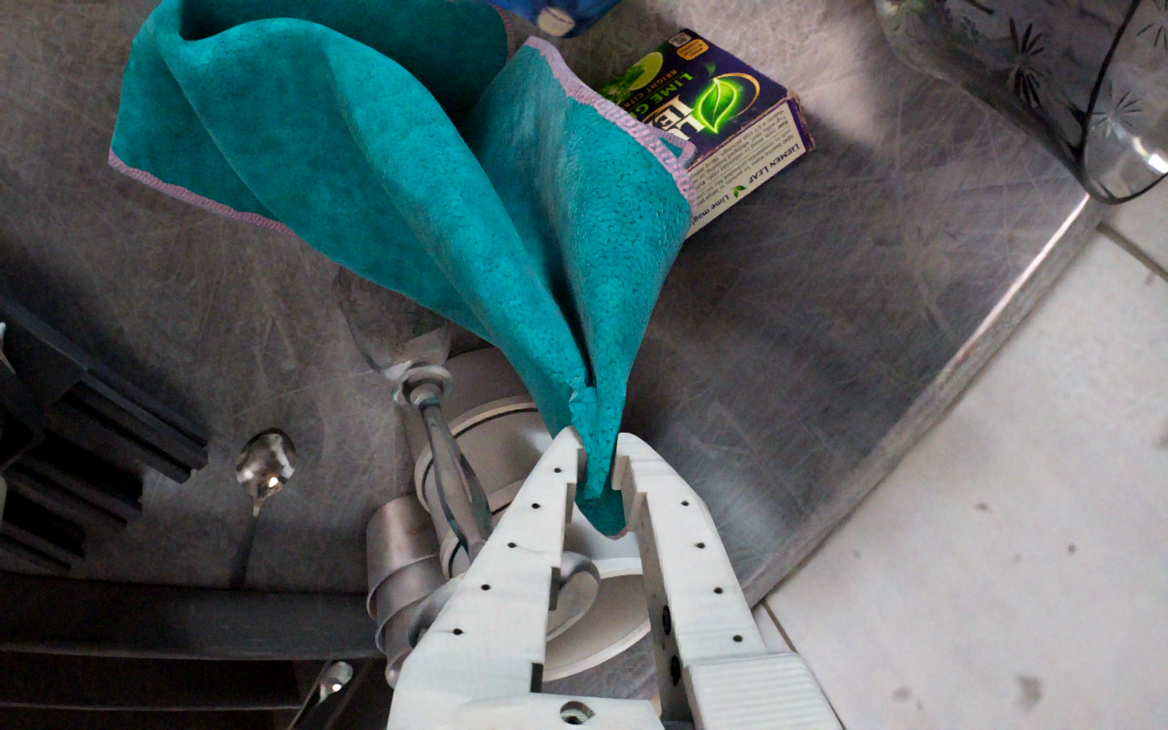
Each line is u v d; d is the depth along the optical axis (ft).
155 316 0.876
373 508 1.290
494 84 0.803
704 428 1.023
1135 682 0.591
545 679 0.986
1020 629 0.705
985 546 0.760
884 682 0.822
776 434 0.922
